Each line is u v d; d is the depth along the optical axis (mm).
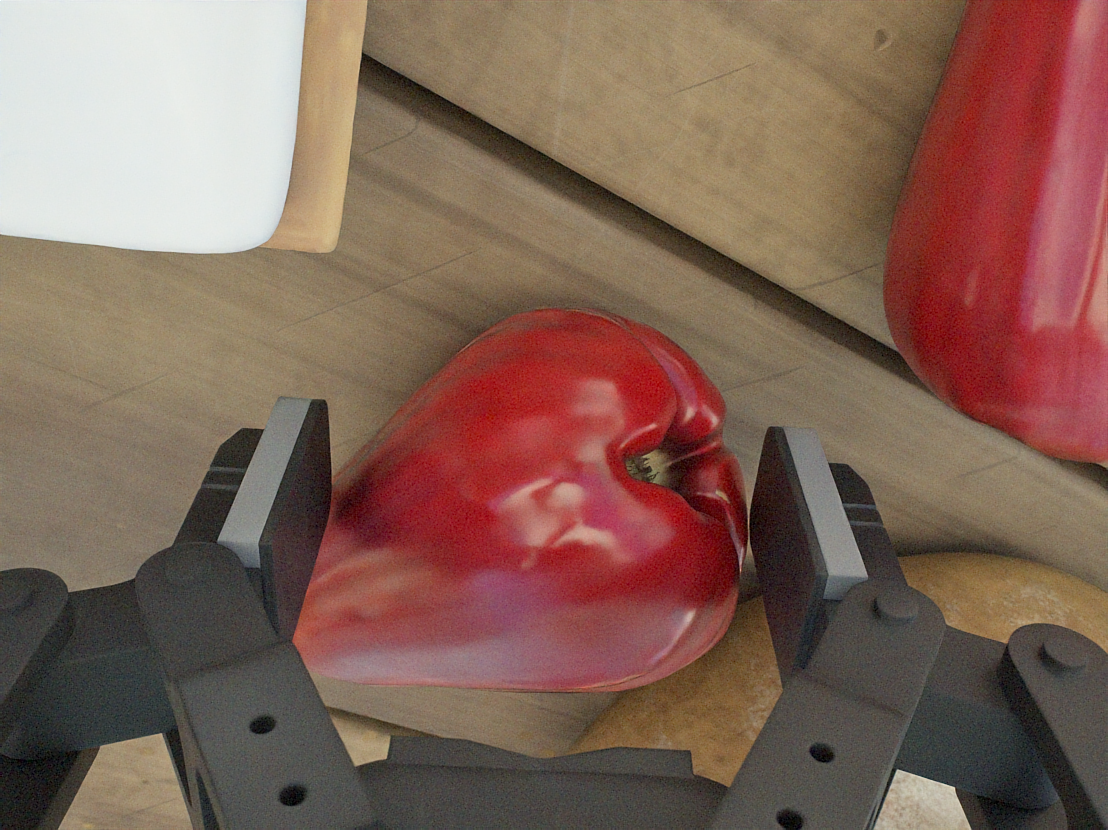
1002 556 228
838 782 102
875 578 143
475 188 173
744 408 209
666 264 187
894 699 118
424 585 157
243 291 179
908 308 158
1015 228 140
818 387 208
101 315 178
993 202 142
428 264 181
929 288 153
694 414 168
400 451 163
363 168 169
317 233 135
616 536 146
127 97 122
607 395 152
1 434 190
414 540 157
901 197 166
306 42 121
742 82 169
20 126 117
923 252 154
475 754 111
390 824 102
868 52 168
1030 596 217
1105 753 114
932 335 154
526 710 257
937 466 225
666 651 154
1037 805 131
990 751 128
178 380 188
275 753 101
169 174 119
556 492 145
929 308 153
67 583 213
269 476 146
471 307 187
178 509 205
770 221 184
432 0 155
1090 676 123
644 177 176
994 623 209
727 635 214
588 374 153
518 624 151
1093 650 127
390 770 107
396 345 190
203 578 126
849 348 207
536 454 146
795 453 160
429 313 186
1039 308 139
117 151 119
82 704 125
